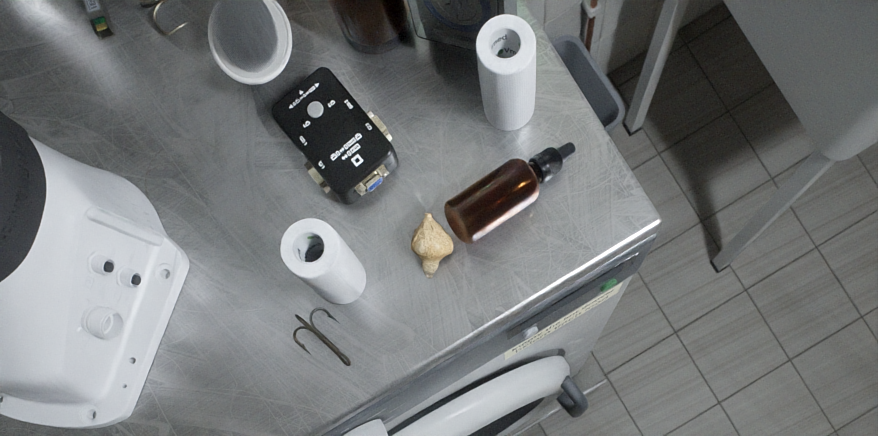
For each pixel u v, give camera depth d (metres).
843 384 1.427
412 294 0.498
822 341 1.436
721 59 1.482
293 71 0.513
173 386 0.504
